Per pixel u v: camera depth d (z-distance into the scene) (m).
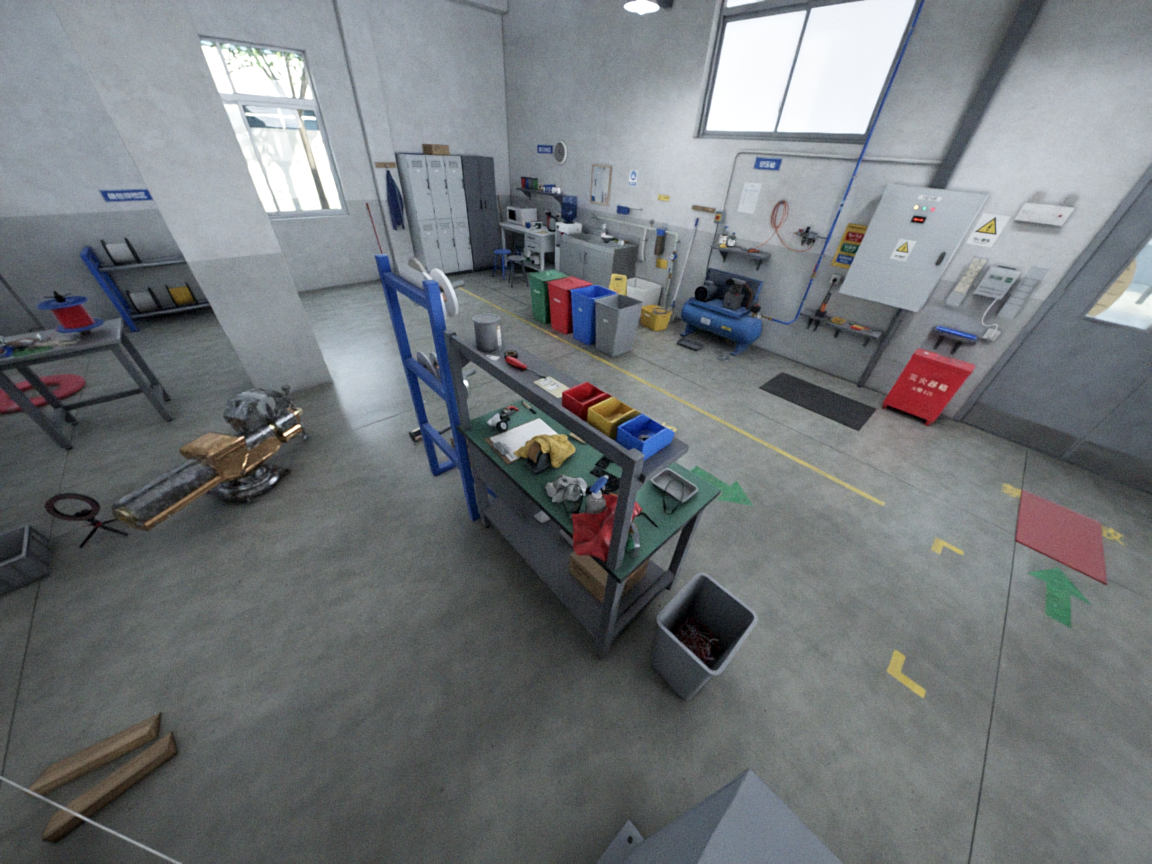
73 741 1.451
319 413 3.287
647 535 1.427
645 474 1.040
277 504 2.461
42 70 3.503
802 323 4.380
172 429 3.017
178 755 1.440
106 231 4.237
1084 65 2.447
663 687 1.723
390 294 1.941
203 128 2.422
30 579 1.945
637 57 4.568
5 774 1.359
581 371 4.135
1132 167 2.464
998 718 1.672
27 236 3.890
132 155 2.282
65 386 3.371
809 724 1.630
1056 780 1.499
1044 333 3.045
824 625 1.989
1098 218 2.643
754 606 2.058
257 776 1.408
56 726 1.484
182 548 2.165
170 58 2.205
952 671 1.827
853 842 1.342
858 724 1.637
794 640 1.919
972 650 1.912
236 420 2.419
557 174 6.228
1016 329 3.154
